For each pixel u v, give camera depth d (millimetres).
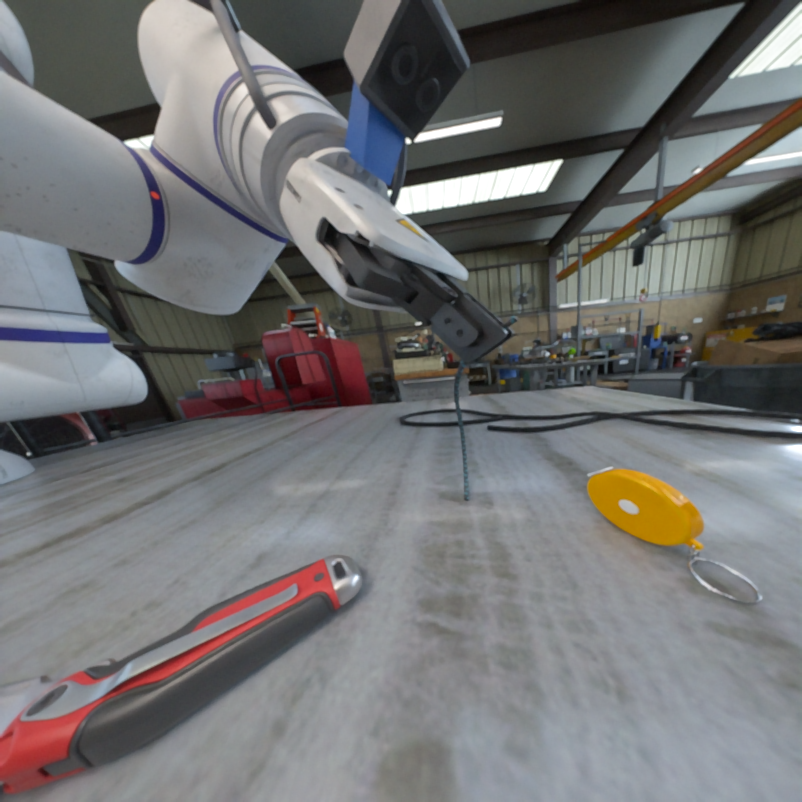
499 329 123
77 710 72
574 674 80
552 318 6451
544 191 4441
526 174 4012
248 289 261
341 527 169
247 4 1991
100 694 75
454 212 4776
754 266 5653
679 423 288
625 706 72
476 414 468
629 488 129
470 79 2644
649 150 3224
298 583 110
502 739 68
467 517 165
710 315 6195
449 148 3422
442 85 116
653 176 4331
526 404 512
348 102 2748
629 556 122
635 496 127
